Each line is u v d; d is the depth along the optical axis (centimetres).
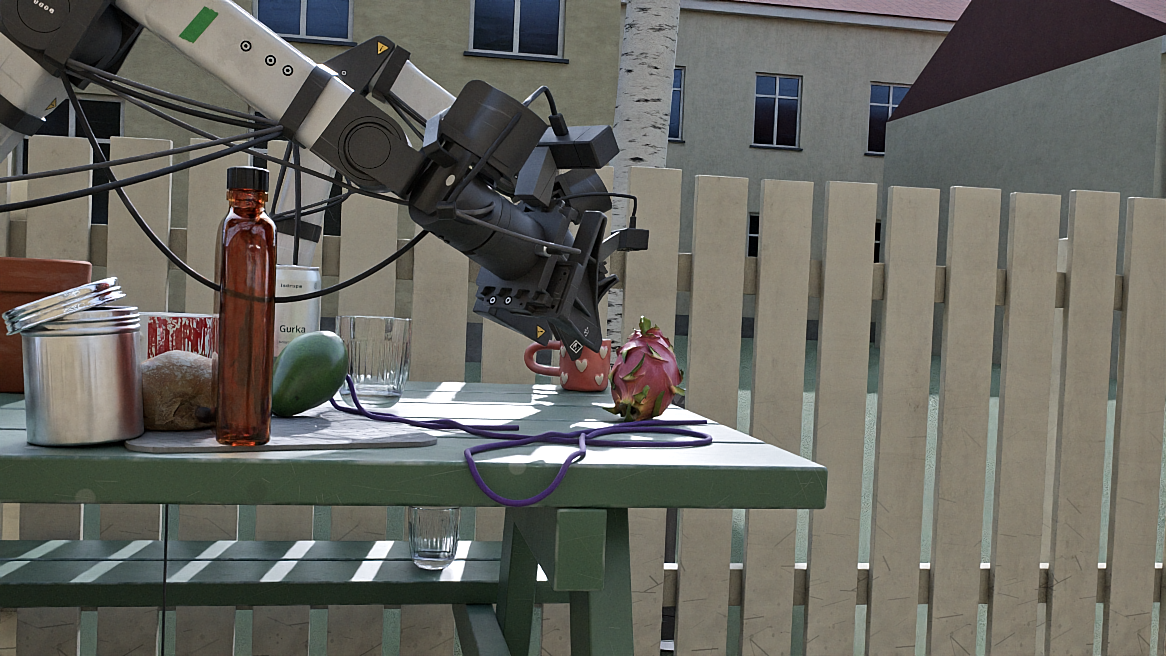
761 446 102.9
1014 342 218.8
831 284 211.6
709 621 210.3
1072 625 223.7
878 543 215.6
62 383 84.2
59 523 189.2
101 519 190.4
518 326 101.6
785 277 210.0
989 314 217.6
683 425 117.0
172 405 92.7
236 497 83.6
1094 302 221.5
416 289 198.0
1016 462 220.0
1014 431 219.6
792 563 212.7
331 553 177.8
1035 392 220.1
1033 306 219.2
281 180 142.8
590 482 88.3
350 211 195.5
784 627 212.9
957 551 218.6
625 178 467.6
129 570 162.6
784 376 210.8
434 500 86.2
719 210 207.2
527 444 97.6
